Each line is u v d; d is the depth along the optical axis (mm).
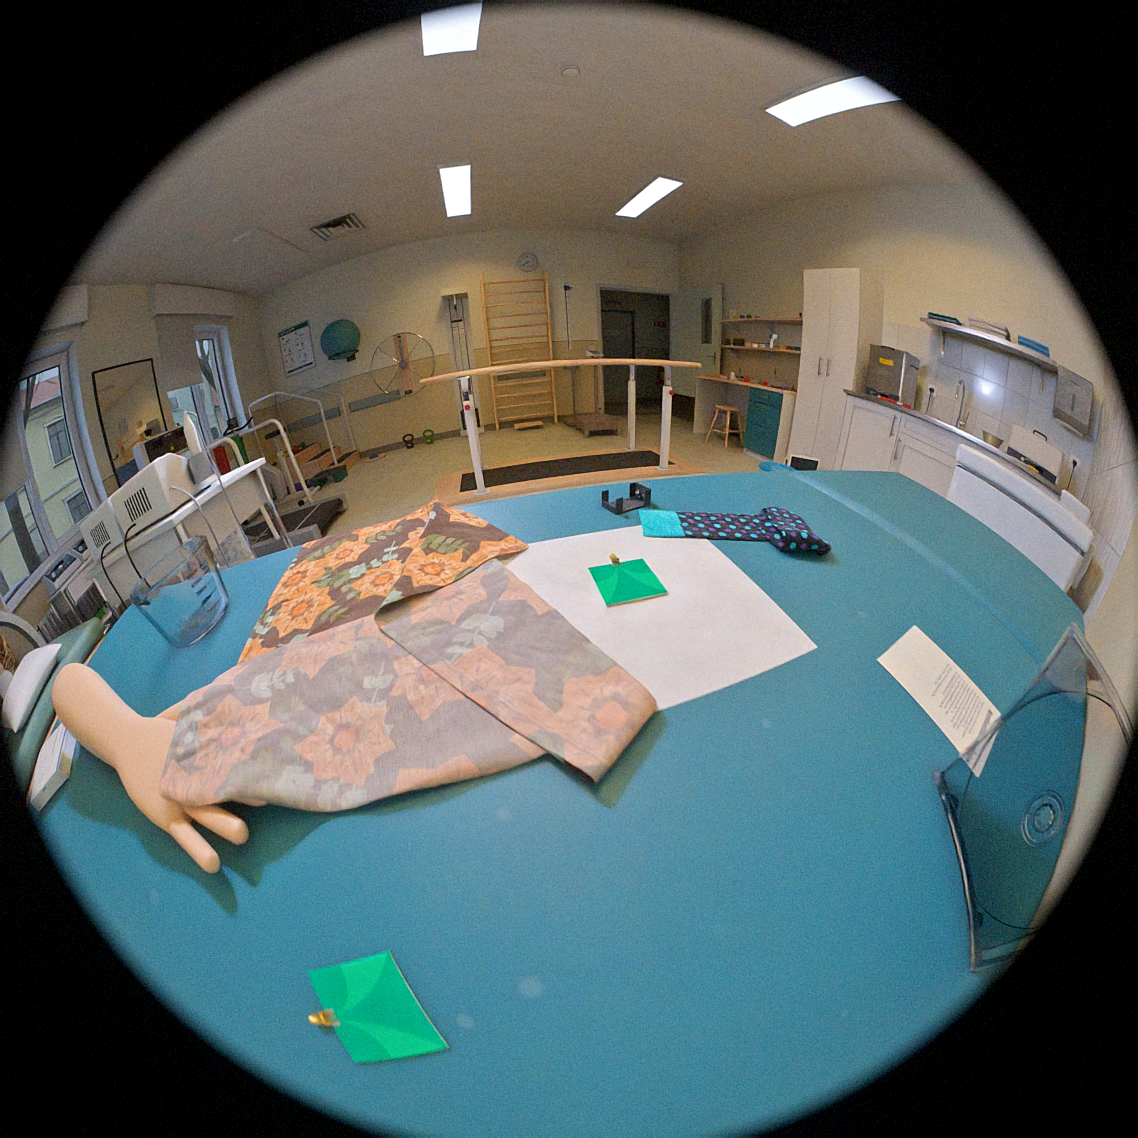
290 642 230
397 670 206
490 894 103
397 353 3531
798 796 123
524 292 3405
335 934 72
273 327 2643
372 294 2938
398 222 2015
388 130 584
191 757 108
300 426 3622
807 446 2388
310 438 3794
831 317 1605
